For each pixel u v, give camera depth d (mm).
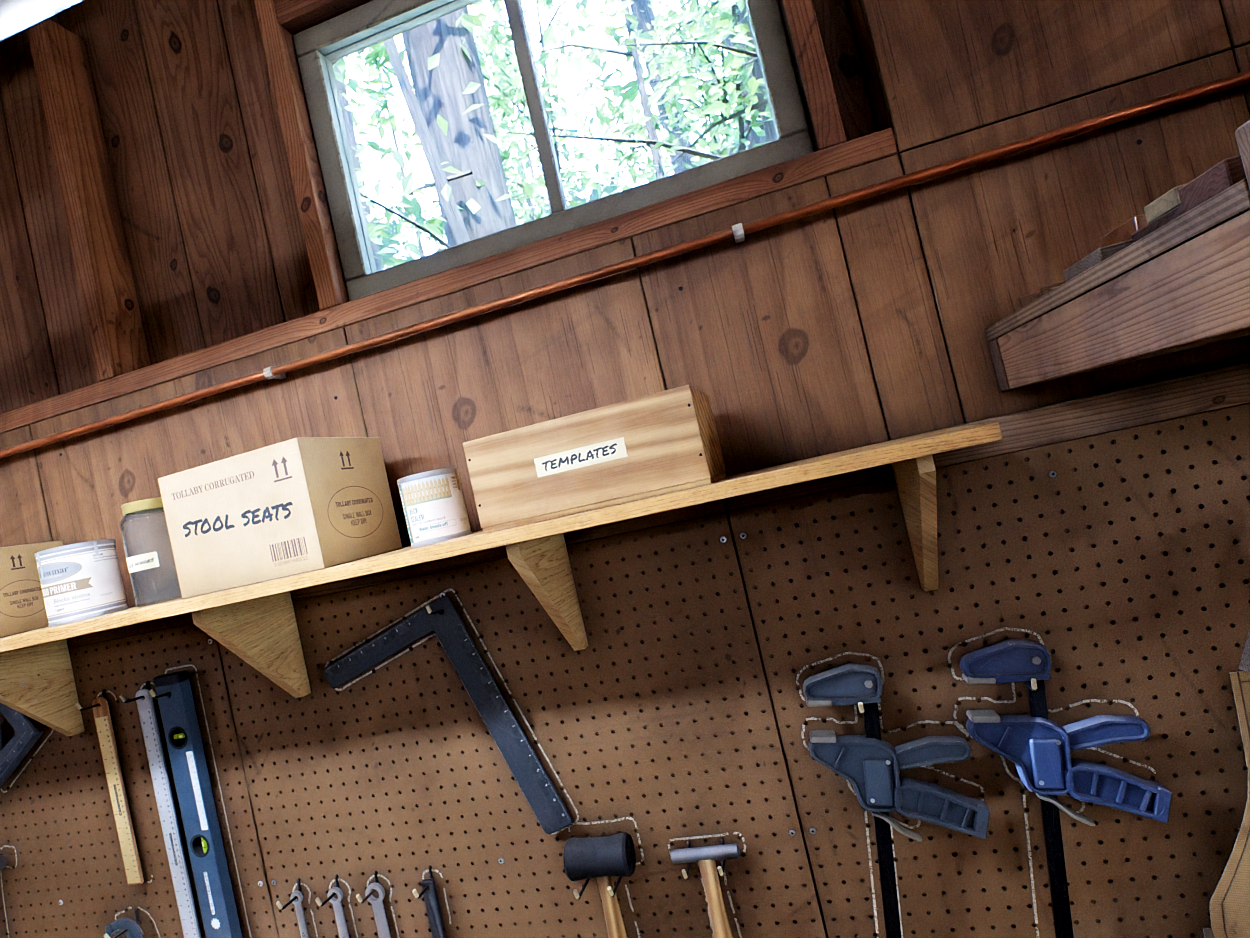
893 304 1007
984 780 968
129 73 1428
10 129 1504
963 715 973
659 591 1070
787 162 1038
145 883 1310
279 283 1353
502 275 1147
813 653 1018
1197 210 483
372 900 1177
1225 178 479
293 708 1227
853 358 1021
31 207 1494
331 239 1244
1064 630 941
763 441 1053
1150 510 916
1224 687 920
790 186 1039
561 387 1126
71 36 1421
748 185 1051
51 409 1373
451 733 1156
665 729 1072
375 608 1212
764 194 1048
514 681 1128
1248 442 889
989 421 958
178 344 1411
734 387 1062
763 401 1052
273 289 1356
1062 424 938
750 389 1056
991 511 960
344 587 1199
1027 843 956
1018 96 965
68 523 1368
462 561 1146
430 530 987
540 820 1106
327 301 1224
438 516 989
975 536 965
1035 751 903
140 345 1412
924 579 943
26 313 1503
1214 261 480
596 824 1100
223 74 1375
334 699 1207
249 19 1358
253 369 1262
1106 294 632
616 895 1095
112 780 1303
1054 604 944
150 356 1428
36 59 1366
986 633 964
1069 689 941
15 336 1511
